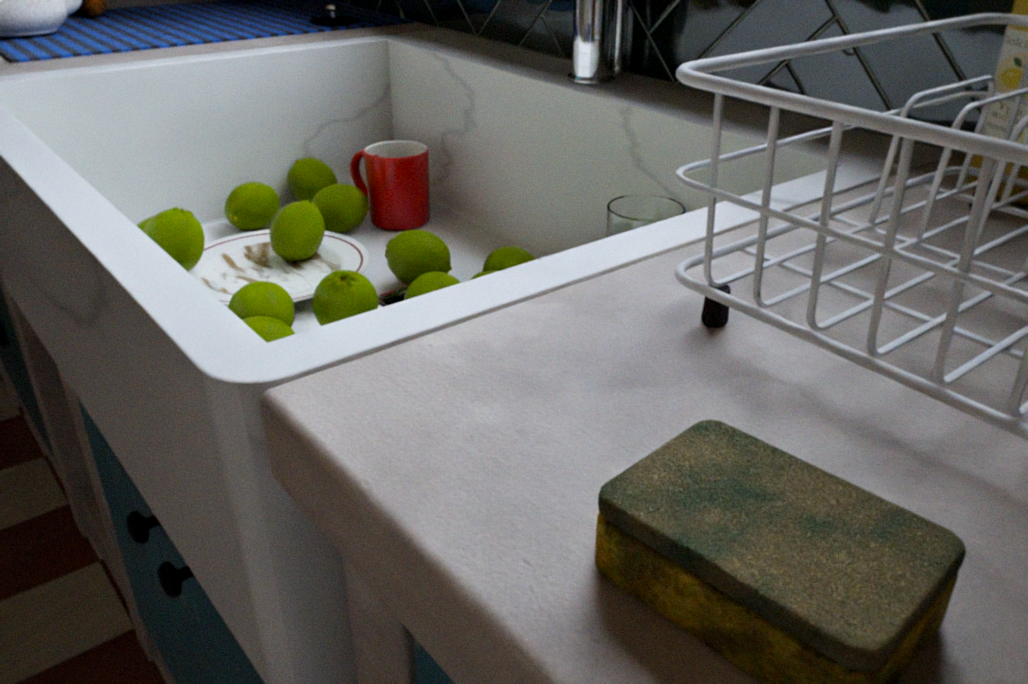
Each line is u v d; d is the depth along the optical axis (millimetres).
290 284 937
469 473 331
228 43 1121
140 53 1054
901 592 235
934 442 353
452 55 1072
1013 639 263
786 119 816
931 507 317
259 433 402
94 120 976
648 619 267
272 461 392
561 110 937
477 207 1116
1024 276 446
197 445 452
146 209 1048
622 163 887
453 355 411
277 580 450
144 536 854
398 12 1317
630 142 870
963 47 694
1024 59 583
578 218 966
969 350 423
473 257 1022
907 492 324
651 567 262
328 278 807
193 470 481
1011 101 578
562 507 314
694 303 464
